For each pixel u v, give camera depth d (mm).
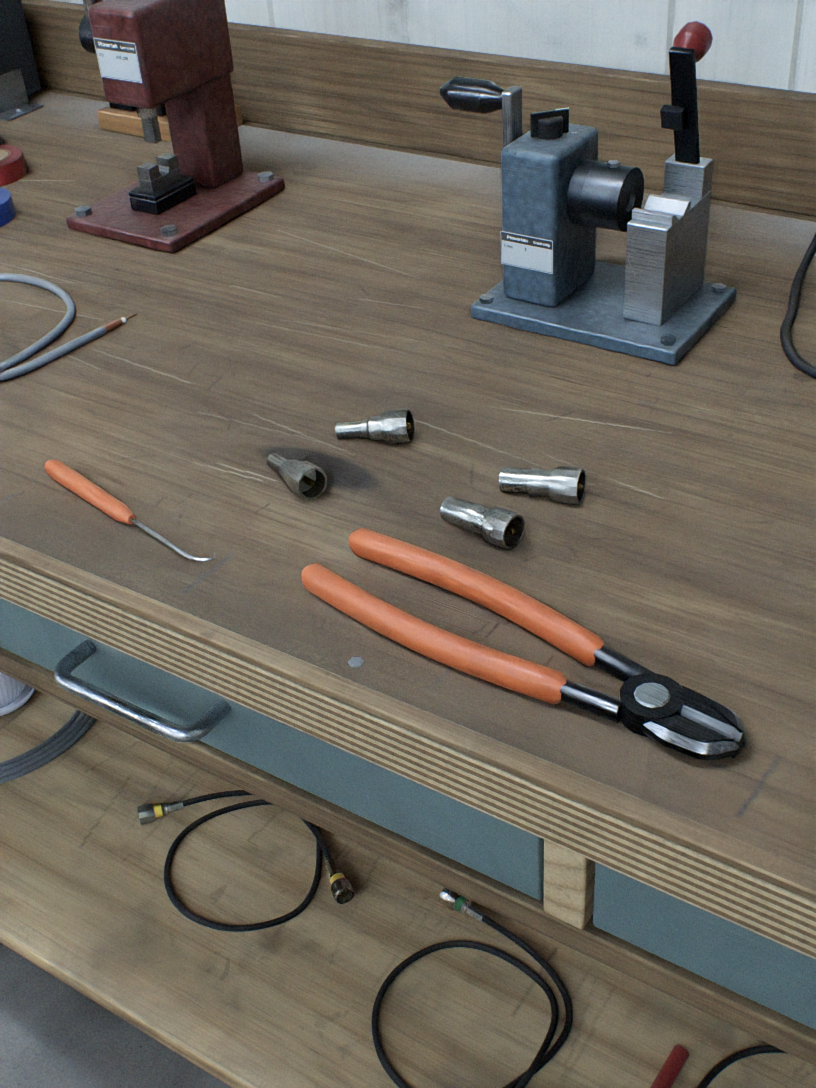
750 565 663
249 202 1085
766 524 691
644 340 841
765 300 899
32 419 831
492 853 685
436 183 1113
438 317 910
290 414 815
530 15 1073
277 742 746
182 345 900
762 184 1015
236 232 1055
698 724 557
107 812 1345
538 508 716
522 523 687
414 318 911
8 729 1454
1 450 802
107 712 836
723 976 631
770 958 604
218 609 662
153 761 1400
